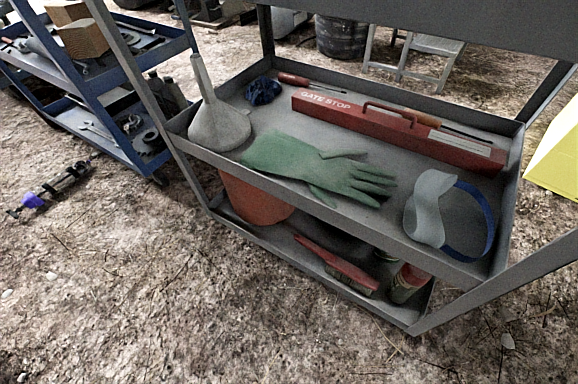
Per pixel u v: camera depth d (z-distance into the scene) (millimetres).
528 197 1087
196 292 881
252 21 2425
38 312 851
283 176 562
